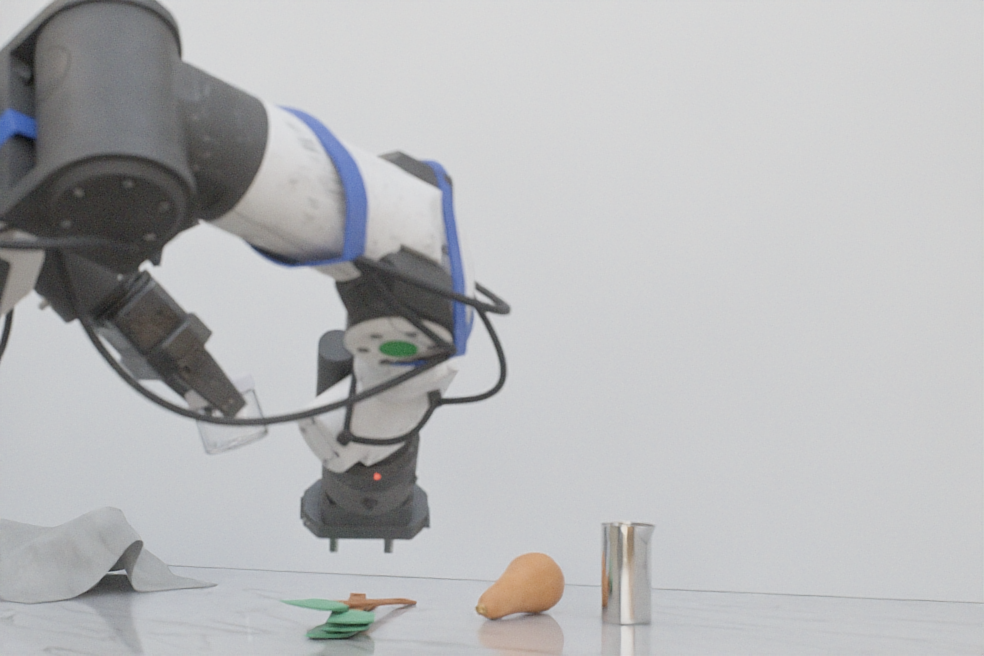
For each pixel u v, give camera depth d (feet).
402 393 4.498
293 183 3.563
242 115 3.483
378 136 7.306
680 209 6.842
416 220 3.788
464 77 7.177
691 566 6.787
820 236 6.646
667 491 6.829
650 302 6.874
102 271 4.231
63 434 7.810
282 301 7.443
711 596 6.599
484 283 7.122
